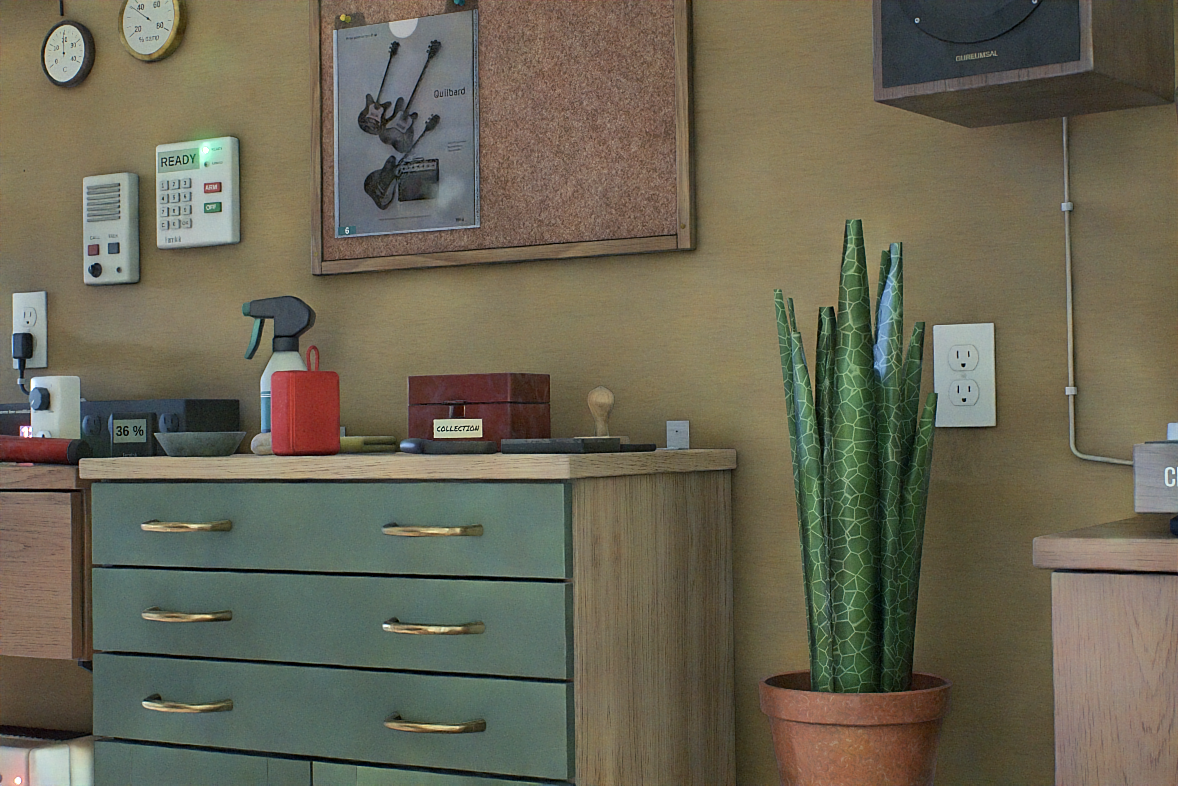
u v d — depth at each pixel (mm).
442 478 1897
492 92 2329
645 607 1969
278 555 2010
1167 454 1483
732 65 2176
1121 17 1738
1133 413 1936
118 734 2125
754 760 2150
